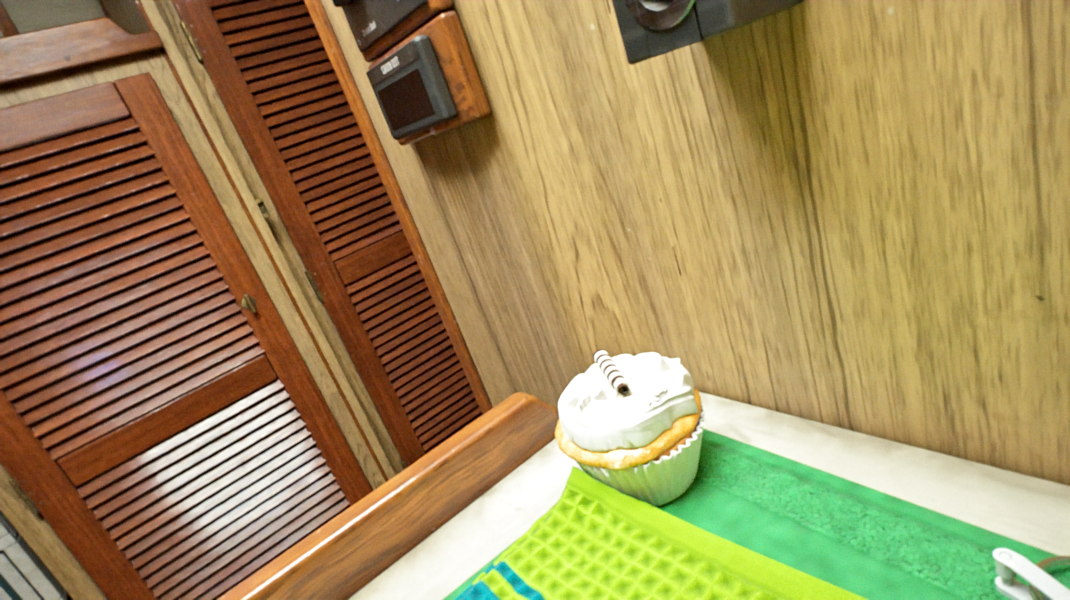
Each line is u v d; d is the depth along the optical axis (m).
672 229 0.317
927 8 0.187
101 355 1.060
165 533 1.144
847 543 0.223
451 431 1.580
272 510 1.264
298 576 0.282
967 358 0.229
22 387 1.003
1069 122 0.174
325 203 1.336
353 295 1.401
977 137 0.193
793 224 0.260
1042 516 0.212
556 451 0.353
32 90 0.984
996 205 0.198
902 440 0.268
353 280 1.388
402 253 1.453
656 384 0.267
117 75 1.048
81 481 1.058
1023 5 0.170
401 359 1.482
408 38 0.405
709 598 0.212
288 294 1.248
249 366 1.203
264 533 1.254
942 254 0.218
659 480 0.262
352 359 1.407
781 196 0.258
